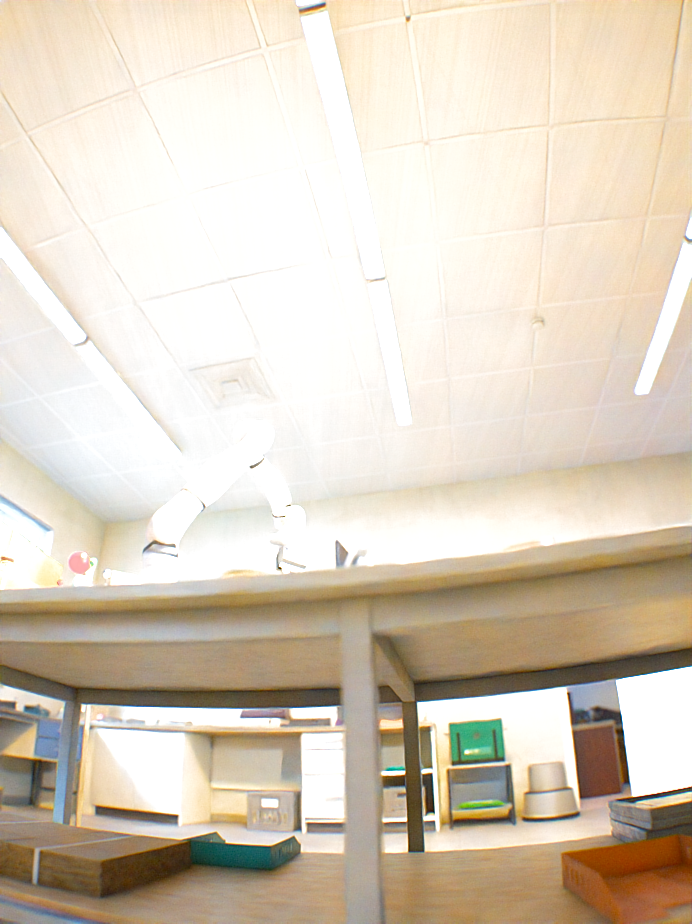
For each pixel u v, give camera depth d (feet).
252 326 11.611
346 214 9.197
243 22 6.316
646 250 9.468
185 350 12.220
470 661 4.708
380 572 2.731
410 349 12.231
